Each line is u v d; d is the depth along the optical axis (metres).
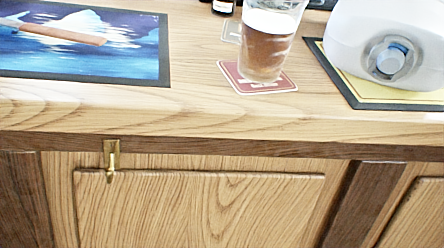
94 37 0.534
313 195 0.738
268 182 0.703
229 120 0.500
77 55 0.541
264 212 0.752
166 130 0.498
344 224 0.795
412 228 0.838
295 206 0.752
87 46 0.564
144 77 0.522
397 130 0.546
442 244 0.888
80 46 0.561
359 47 0.575
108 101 0.472
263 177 0.694
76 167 0.646
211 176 0.678
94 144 0.599
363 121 0.528
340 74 0.610
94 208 0.689
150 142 0.609
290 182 0.710
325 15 0.812
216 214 0.739
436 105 0.573
